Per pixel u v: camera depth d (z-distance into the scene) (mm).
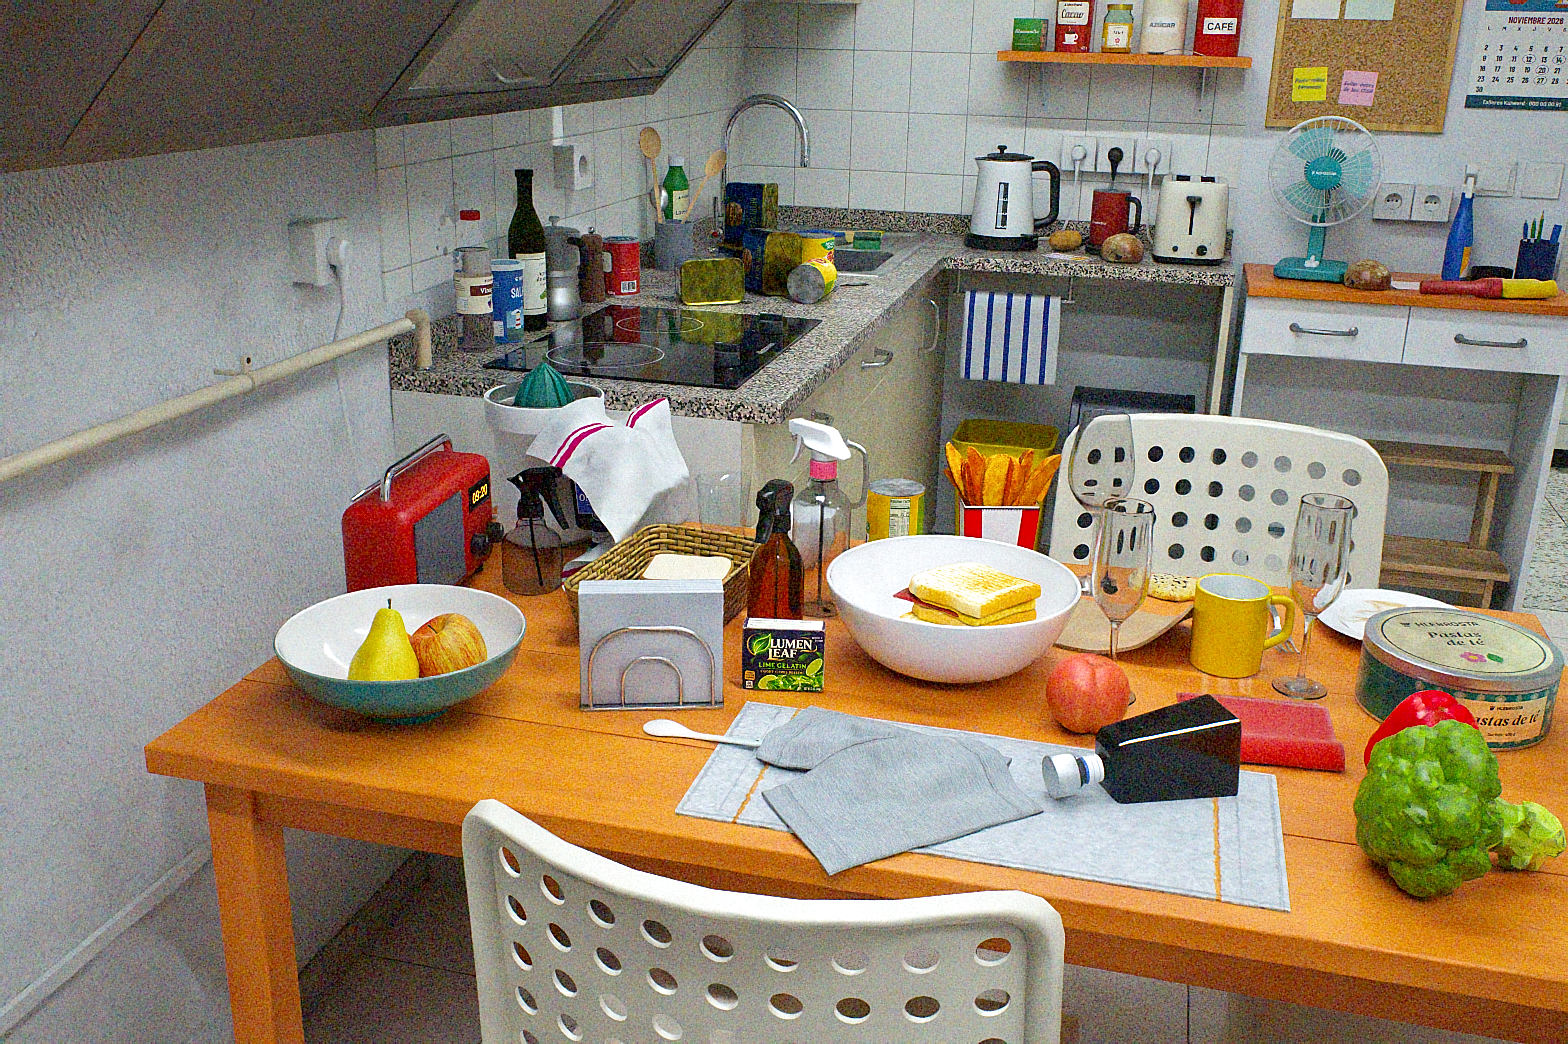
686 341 2426
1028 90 3629
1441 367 3567
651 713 1493
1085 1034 2156
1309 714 1508
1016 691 1560
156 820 1783
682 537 1833
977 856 1245
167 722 1784
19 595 1525
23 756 1555
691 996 1060
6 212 1455
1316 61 3436
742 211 2922
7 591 1508
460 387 2189
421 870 2467
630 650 1484
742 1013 1053
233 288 1822
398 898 2397
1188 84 3528
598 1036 1142
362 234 2100
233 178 1799
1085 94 3597
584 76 2220
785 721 1476
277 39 1362
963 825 1281
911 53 3674
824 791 1324
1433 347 3243
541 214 2674
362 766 1375
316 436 2038
